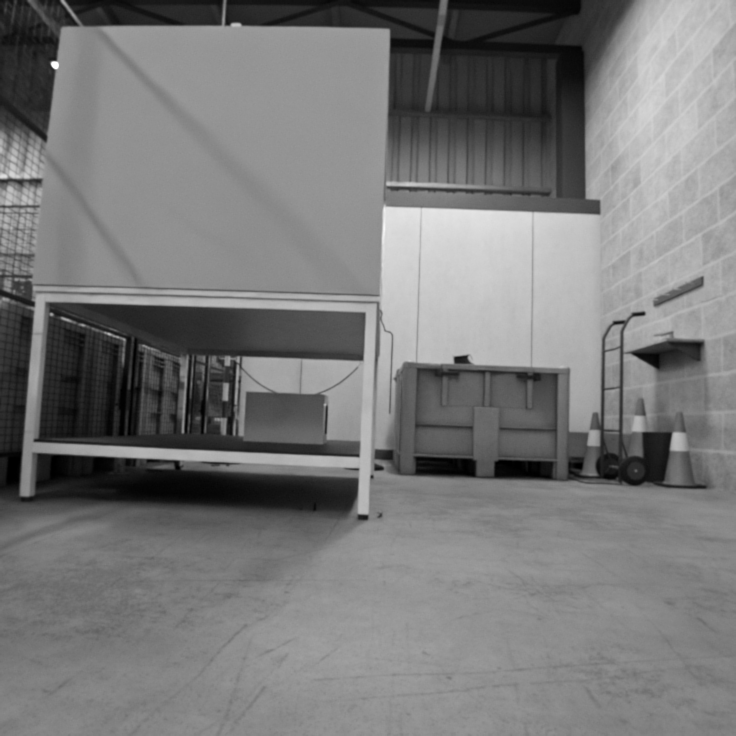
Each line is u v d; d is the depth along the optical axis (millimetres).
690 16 4502
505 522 2298
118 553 1507
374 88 2364
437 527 2128
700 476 4209
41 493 2518
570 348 6324
